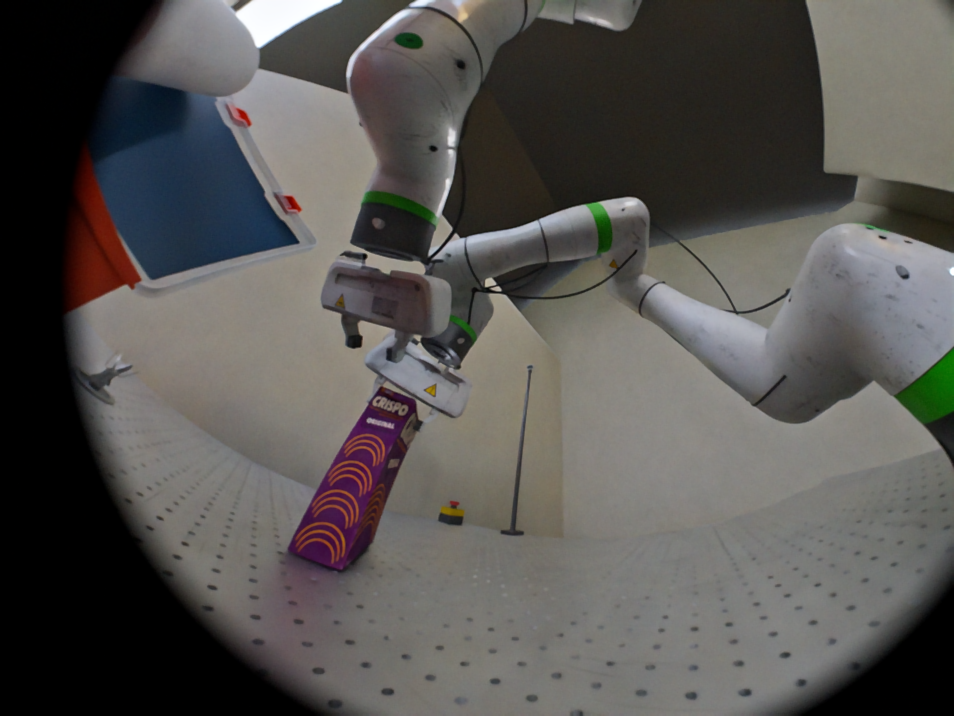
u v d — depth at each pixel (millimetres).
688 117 2169
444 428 740
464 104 135
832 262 106
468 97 136
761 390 190
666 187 3028
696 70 1701
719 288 1959
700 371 1427
